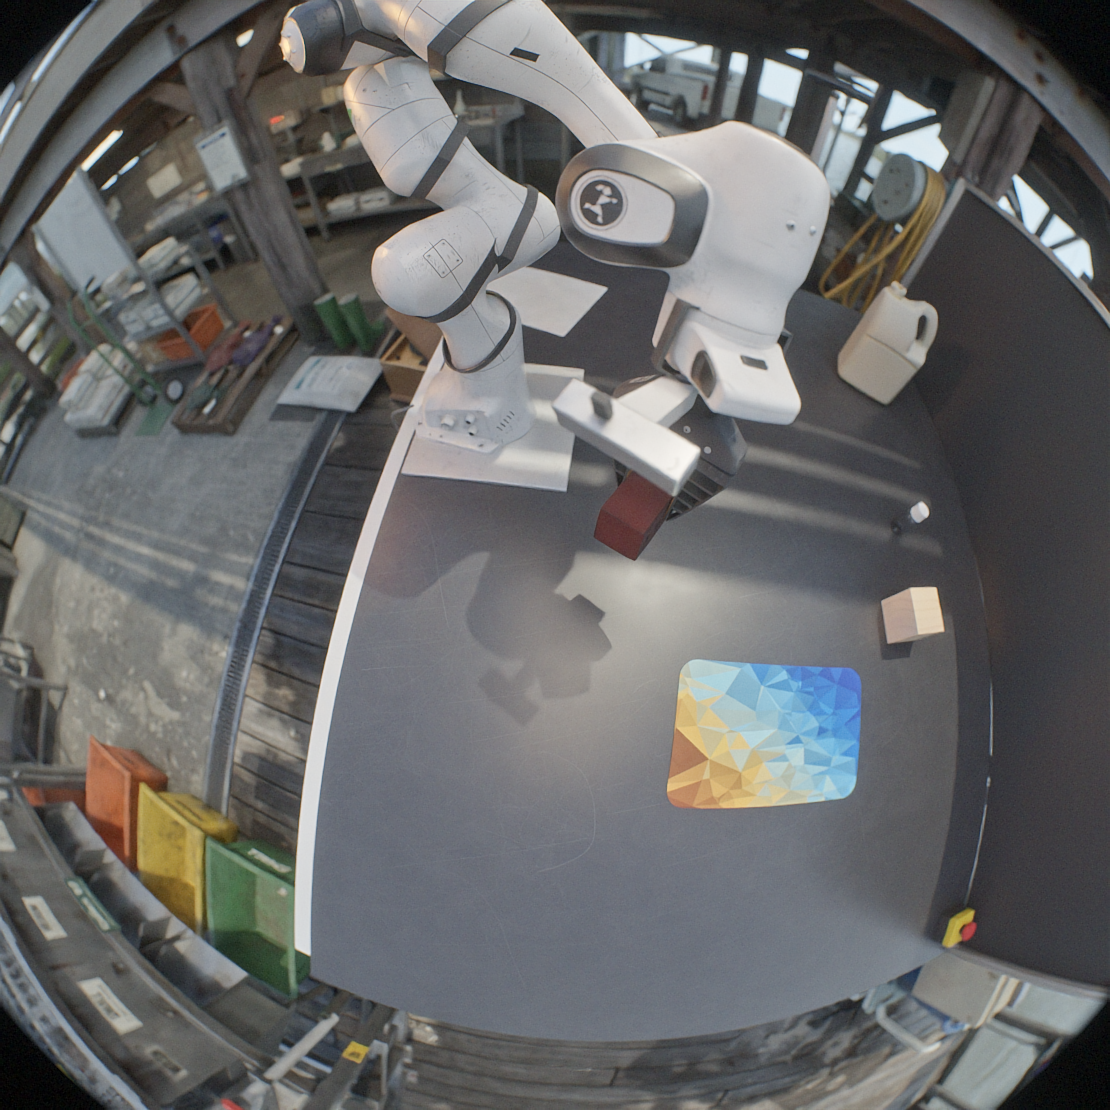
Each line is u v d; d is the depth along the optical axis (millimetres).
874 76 833
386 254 321
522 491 651
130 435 1813
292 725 1204
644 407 228
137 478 1654
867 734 488
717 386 212
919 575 592
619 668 545
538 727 515
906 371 639
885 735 484
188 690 1218
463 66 148
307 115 1716
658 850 444
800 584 589
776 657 545
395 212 2777
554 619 572
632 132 212
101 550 1465
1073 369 264
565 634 564
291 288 1580
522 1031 312
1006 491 508
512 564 603
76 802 789
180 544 1478
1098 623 236
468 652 553
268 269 1445
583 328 812
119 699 1156
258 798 1081
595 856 444
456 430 665
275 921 868
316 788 470
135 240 1984
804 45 880
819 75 313
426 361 1580
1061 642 323
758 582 591
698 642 558
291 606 1377
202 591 1390
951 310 602
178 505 1565
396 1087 462
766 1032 655
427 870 430
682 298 222
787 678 531
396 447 692
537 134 2135
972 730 463
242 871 880
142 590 1381
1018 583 463
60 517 1573
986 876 293
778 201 143
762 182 139
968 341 568
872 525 632
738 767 485
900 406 768
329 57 134
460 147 284
